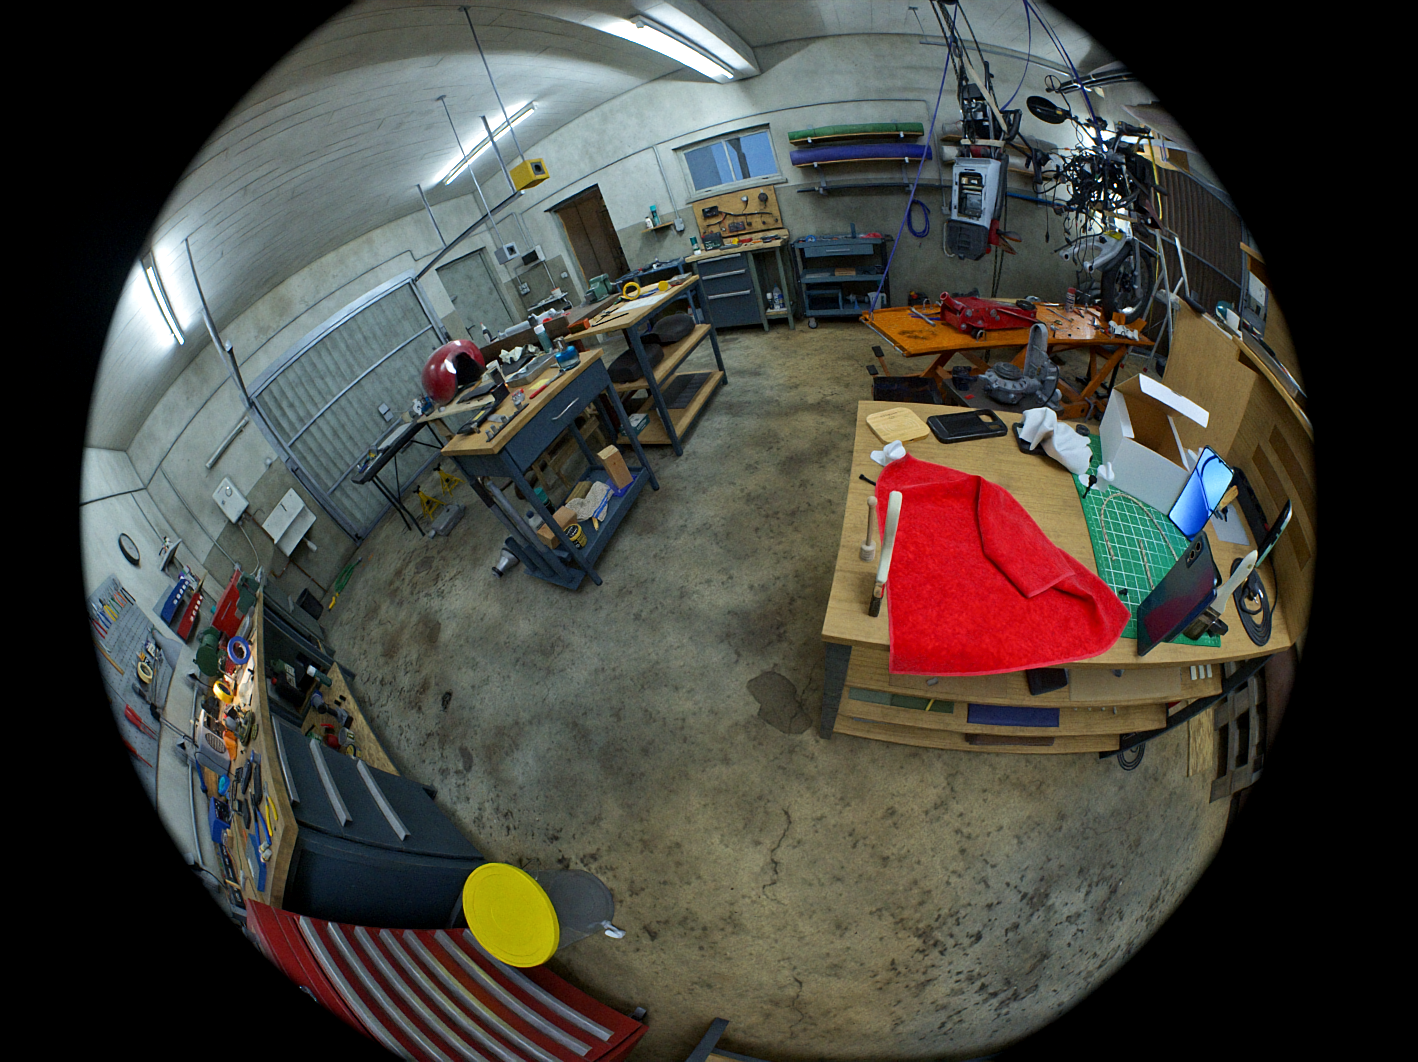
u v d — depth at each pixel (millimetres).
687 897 713
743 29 1056
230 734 356
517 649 1536
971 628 344
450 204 2958
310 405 2240
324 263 1877
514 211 3331
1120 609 258
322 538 2525
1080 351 1922
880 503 509
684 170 2666
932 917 461
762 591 1428
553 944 413
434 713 1367
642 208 3035
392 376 3061
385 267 2565
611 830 913
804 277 2940
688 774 1012
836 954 472
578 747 1153
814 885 664
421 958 228
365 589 2319
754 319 3242
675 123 2200
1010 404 1155
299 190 695
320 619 2269
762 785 932
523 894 524
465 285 3719
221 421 1300
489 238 3667
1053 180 1095
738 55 1220
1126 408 337
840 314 2877
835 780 880
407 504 3134
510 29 527
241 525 1635
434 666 1576
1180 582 159
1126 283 889
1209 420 400
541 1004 271
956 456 528
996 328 1318
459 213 3127
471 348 2086
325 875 259
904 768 833
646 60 1409
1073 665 265
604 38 941
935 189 1926
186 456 948
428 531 2572
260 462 1800
